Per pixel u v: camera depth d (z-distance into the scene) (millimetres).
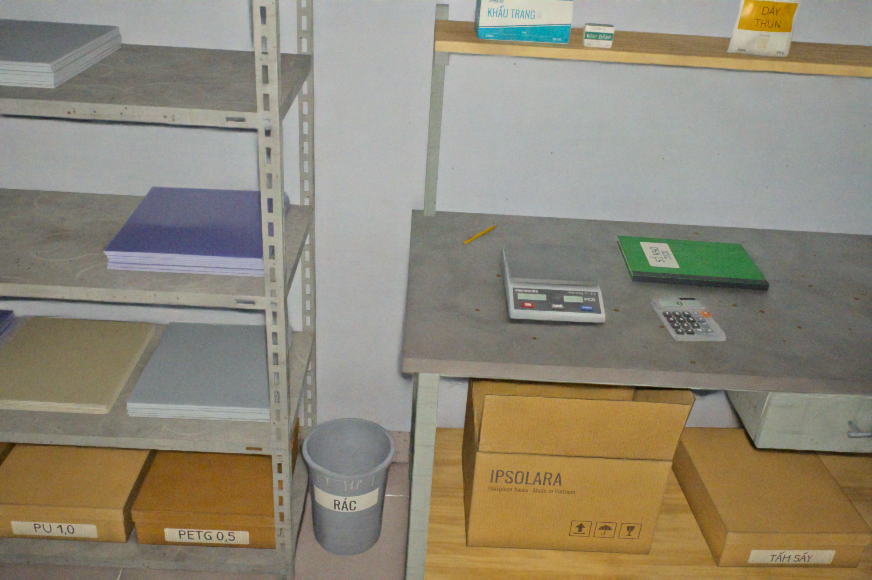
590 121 1996
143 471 2139
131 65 1721
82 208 1988
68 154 2040
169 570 2083
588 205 2101
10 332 2178
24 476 2072
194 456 2176
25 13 1879
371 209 2108
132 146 2030
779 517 1959
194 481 2092
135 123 2002
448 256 1853
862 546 1954
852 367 1531
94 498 2017
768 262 1926
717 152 2032
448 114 1989
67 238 1836
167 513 1995
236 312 2256
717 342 1583
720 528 1944
